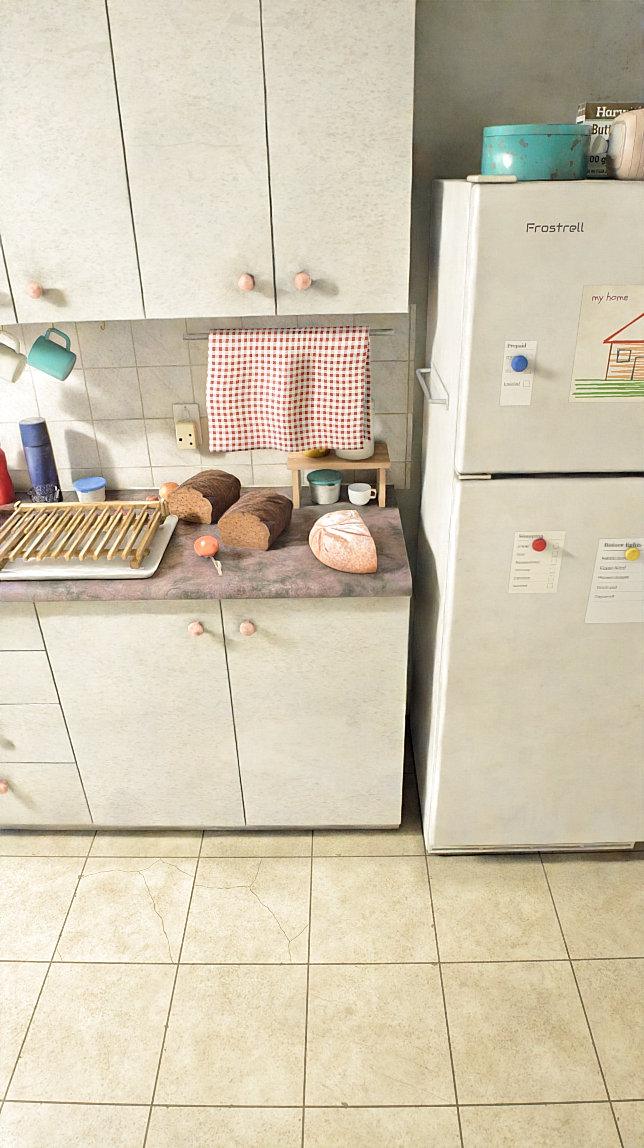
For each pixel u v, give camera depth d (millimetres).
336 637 1756
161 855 2091
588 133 1273
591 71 1650
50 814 2071
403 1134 1451
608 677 1668
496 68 1651
